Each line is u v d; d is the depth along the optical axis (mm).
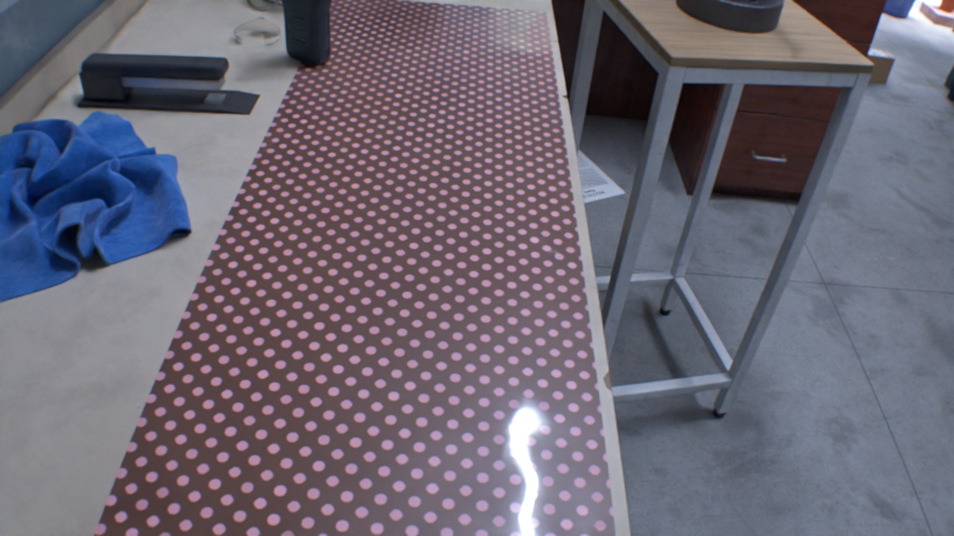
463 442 495
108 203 640
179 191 655
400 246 646
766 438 1637
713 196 2380
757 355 1840
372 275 615
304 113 808
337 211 677
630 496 1497
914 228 2360
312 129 783
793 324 1940
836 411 1713
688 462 1573
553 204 714
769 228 2272
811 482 1549
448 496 462
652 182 1177
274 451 475
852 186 2524
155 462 458
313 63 890
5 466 440
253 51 923
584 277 638
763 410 1701
